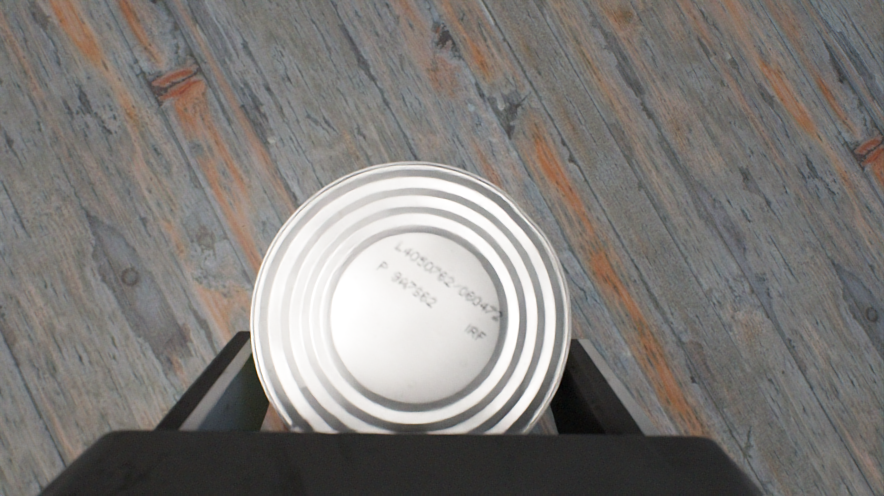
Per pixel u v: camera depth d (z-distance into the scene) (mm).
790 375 252
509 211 139
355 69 245
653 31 271
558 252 245
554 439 82
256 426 135
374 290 130
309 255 129
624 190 255
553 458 79
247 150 232
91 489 69
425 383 128
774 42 280
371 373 127
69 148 221
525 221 139
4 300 209
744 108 271
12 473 200
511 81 255
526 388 132
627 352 242
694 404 243
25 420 204
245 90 236
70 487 69
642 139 260
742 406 246
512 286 135
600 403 115
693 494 74
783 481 243
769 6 283
